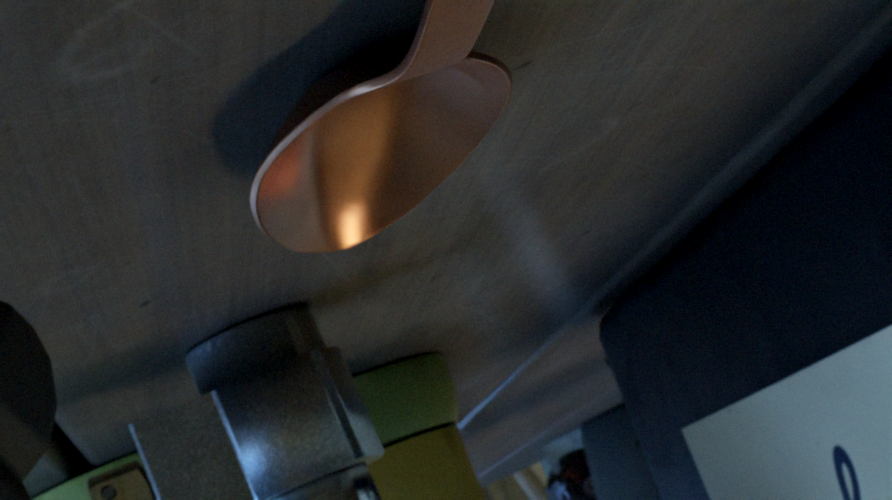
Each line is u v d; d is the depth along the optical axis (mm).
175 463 194
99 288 154
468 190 186
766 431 296
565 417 874
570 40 144
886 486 251
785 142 262
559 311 349
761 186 270
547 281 293
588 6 136
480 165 176
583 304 374
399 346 289
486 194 192
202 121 120
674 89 184
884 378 242
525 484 1813
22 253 132
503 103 129
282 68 117
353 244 145
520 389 521
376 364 299
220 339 200
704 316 312
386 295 230
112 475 196
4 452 87
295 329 203
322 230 141
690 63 175
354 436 198
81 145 113
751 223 277
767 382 290
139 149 120
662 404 354
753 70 194
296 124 114
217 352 200
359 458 196
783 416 286
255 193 121
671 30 157
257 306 196
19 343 90
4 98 99
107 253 143
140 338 184
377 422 295
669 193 257
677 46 164
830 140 239
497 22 129
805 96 233
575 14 137
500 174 185
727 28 167
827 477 274
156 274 158
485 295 274
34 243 130
